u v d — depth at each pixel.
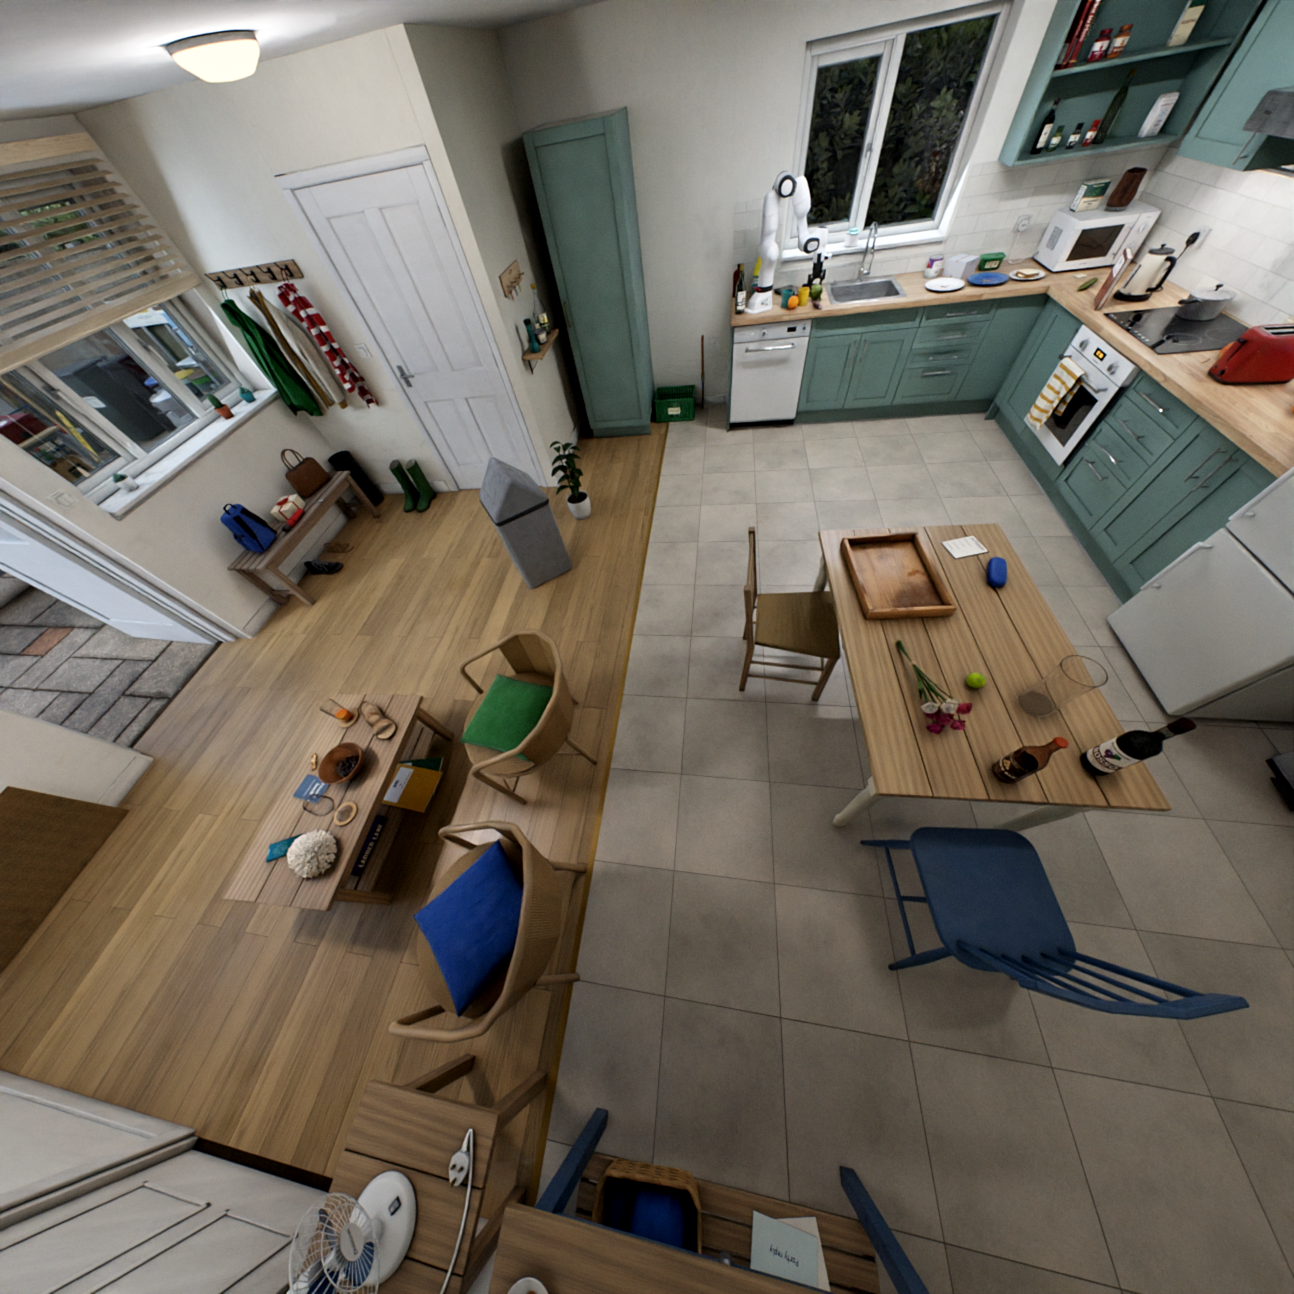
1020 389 3.142
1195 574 1.862
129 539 2.500
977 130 2.742
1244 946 1.509
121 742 2.753
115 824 2.386
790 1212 1.180
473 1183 1.052
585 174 2.694
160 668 3.117
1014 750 1.299
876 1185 1.310
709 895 1.818
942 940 1.295
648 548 3.170
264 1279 1.060
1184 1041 1.397
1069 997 0.895
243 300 2.880
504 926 1.416
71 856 2.236
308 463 3.348
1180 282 2.569
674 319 3.758
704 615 2.723
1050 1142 1.313
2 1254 1.076
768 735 2.198
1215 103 2.139
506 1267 0.836
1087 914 1.617
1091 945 1.564
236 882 1.696
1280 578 1.581
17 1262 1.062
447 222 2.405
